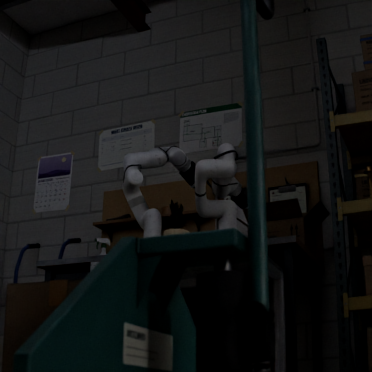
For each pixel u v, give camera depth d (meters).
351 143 3.292
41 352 0.812
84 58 4.602
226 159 2.629
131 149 4.147
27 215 4.320
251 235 1.092
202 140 3.956
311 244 3.166
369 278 2.786
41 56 4.798
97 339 0.951
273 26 4.039
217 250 1.074
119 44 4.509
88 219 4.104
